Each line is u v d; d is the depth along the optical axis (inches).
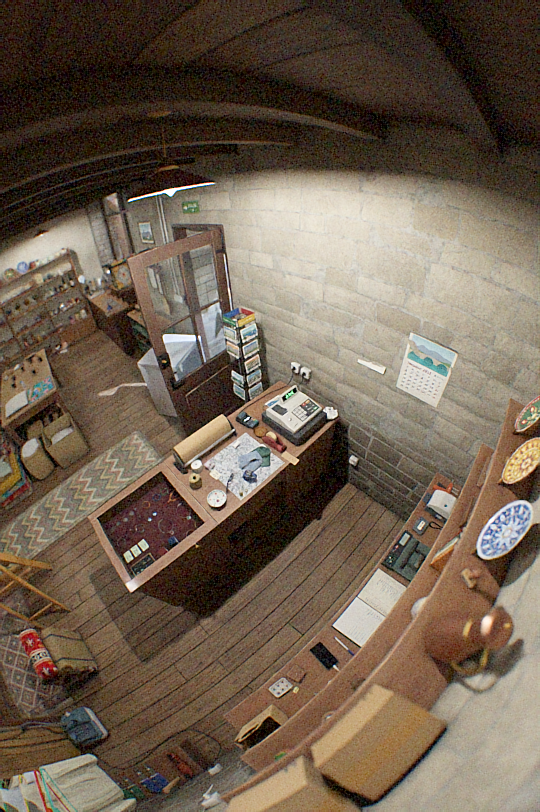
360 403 82.59
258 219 70.03
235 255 85.53
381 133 33.99
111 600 77.36
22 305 169.20
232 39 9.22
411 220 43.47
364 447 91.79
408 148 34.07
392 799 5.26
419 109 22.39
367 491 103.60
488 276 38.69
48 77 6.74
